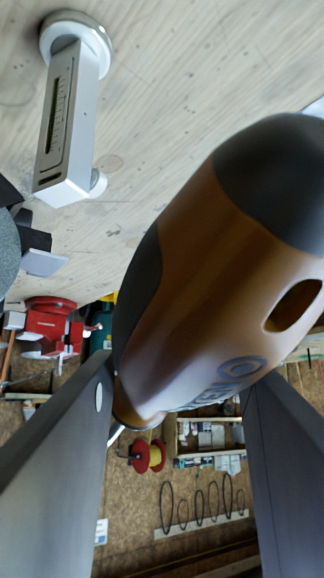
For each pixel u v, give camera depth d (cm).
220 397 7.1
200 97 40.7
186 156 49.9
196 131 45.5
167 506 411.1
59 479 5.4
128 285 6.4
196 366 5.9
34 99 40.9
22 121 43.9
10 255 46.2
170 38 34.4
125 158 50.2
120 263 84.2
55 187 28.5
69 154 28.5
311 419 5.4
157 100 41.0
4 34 34.1
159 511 403.4
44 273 52.4
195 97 40.7
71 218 65.2
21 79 38.5
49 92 32.6
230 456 462.7
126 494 384.8
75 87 30.8
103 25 33.3
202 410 478.8
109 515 368.2
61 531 5.5
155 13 32.3
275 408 6.4
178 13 32.3
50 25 32.0
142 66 37.1
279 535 6.2
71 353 106.7
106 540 360.2
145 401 8.2
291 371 515.6
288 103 41.5
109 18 32.7
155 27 33.4
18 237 47.5
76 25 31.9
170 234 5.2
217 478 465.4
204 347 5.5
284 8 32.0
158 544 392.9
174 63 36.8
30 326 103.4
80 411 6.6
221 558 438.4
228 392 7.0
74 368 385.0
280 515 6.1
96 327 110.9
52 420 5.4
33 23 33.2
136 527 382.5
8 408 335.8
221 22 33.0
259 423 7.6
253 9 32.0
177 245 5.1
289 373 517.3
